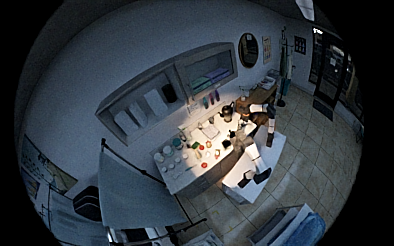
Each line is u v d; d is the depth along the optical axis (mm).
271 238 445
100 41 445
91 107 653
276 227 521
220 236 973
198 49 751
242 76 1393
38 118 281
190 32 751
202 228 1150
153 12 507
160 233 758
